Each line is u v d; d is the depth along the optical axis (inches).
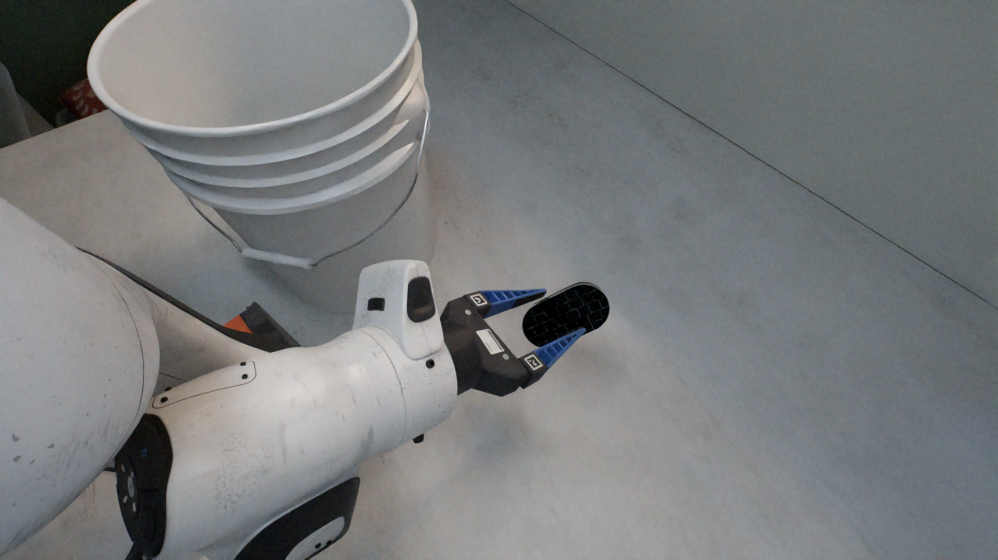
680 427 22.31
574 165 32.48
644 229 29.26
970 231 25.27
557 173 32.01
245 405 8.10
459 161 32.58
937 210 25.98
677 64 34.13
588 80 38.18
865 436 22.16
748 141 32.95
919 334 25.28
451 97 36.70
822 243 28.78
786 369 24.05
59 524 12.18
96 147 33.00
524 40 41.50
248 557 9.46
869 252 28.42
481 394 23.13
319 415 8.75
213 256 27.73
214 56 19.92
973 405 23.07
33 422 3.78
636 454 21.59
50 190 30.61
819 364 24.22
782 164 31.85
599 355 24.38
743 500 20.53
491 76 38.36
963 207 24.93
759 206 30.47
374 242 20.29
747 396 23.21
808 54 26.86
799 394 23.30
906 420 22.62
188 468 7.26
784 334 25.19
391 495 20.50
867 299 26.51
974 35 21.04
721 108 33.23
